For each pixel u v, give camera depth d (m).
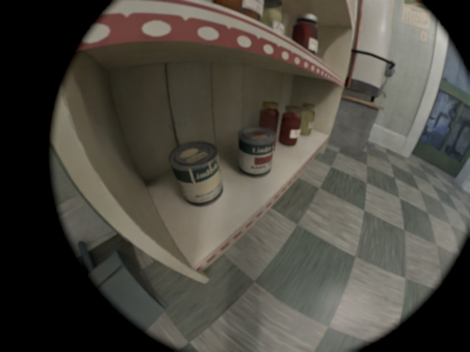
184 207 0.279
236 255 0.314
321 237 0.378
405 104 0.874
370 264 0.279
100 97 0.087
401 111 0.924
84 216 0.162
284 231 0.395
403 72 0.771
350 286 0.234
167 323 0.118
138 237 0.082
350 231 0.393
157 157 0.331
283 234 0.385
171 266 0.127
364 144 0.832
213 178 0.276
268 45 0.127
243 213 0.292
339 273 0.272
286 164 0.477
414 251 0.273
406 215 0.427
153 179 0.333
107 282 0.124
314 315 0.181
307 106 0.633
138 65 0.191
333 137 0.964
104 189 0.053
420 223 0.374
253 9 0.139
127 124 0.231
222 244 0.228
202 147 0.298
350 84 0.747
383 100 1.005
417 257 0.248
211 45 0.137
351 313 0.168
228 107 0.482
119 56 0.089
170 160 0.234
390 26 0.467
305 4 0.353
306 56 0.202
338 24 0.457
